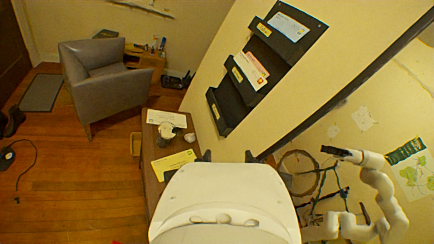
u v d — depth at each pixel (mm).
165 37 1808
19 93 924
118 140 1370
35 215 634
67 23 1107
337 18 264
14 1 572
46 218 674
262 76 499
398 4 140
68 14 1035
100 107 989
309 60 355
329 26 286
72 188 905
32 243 532
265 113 505
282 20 407
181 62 2257
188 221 57
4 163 624
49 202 743
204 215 55
